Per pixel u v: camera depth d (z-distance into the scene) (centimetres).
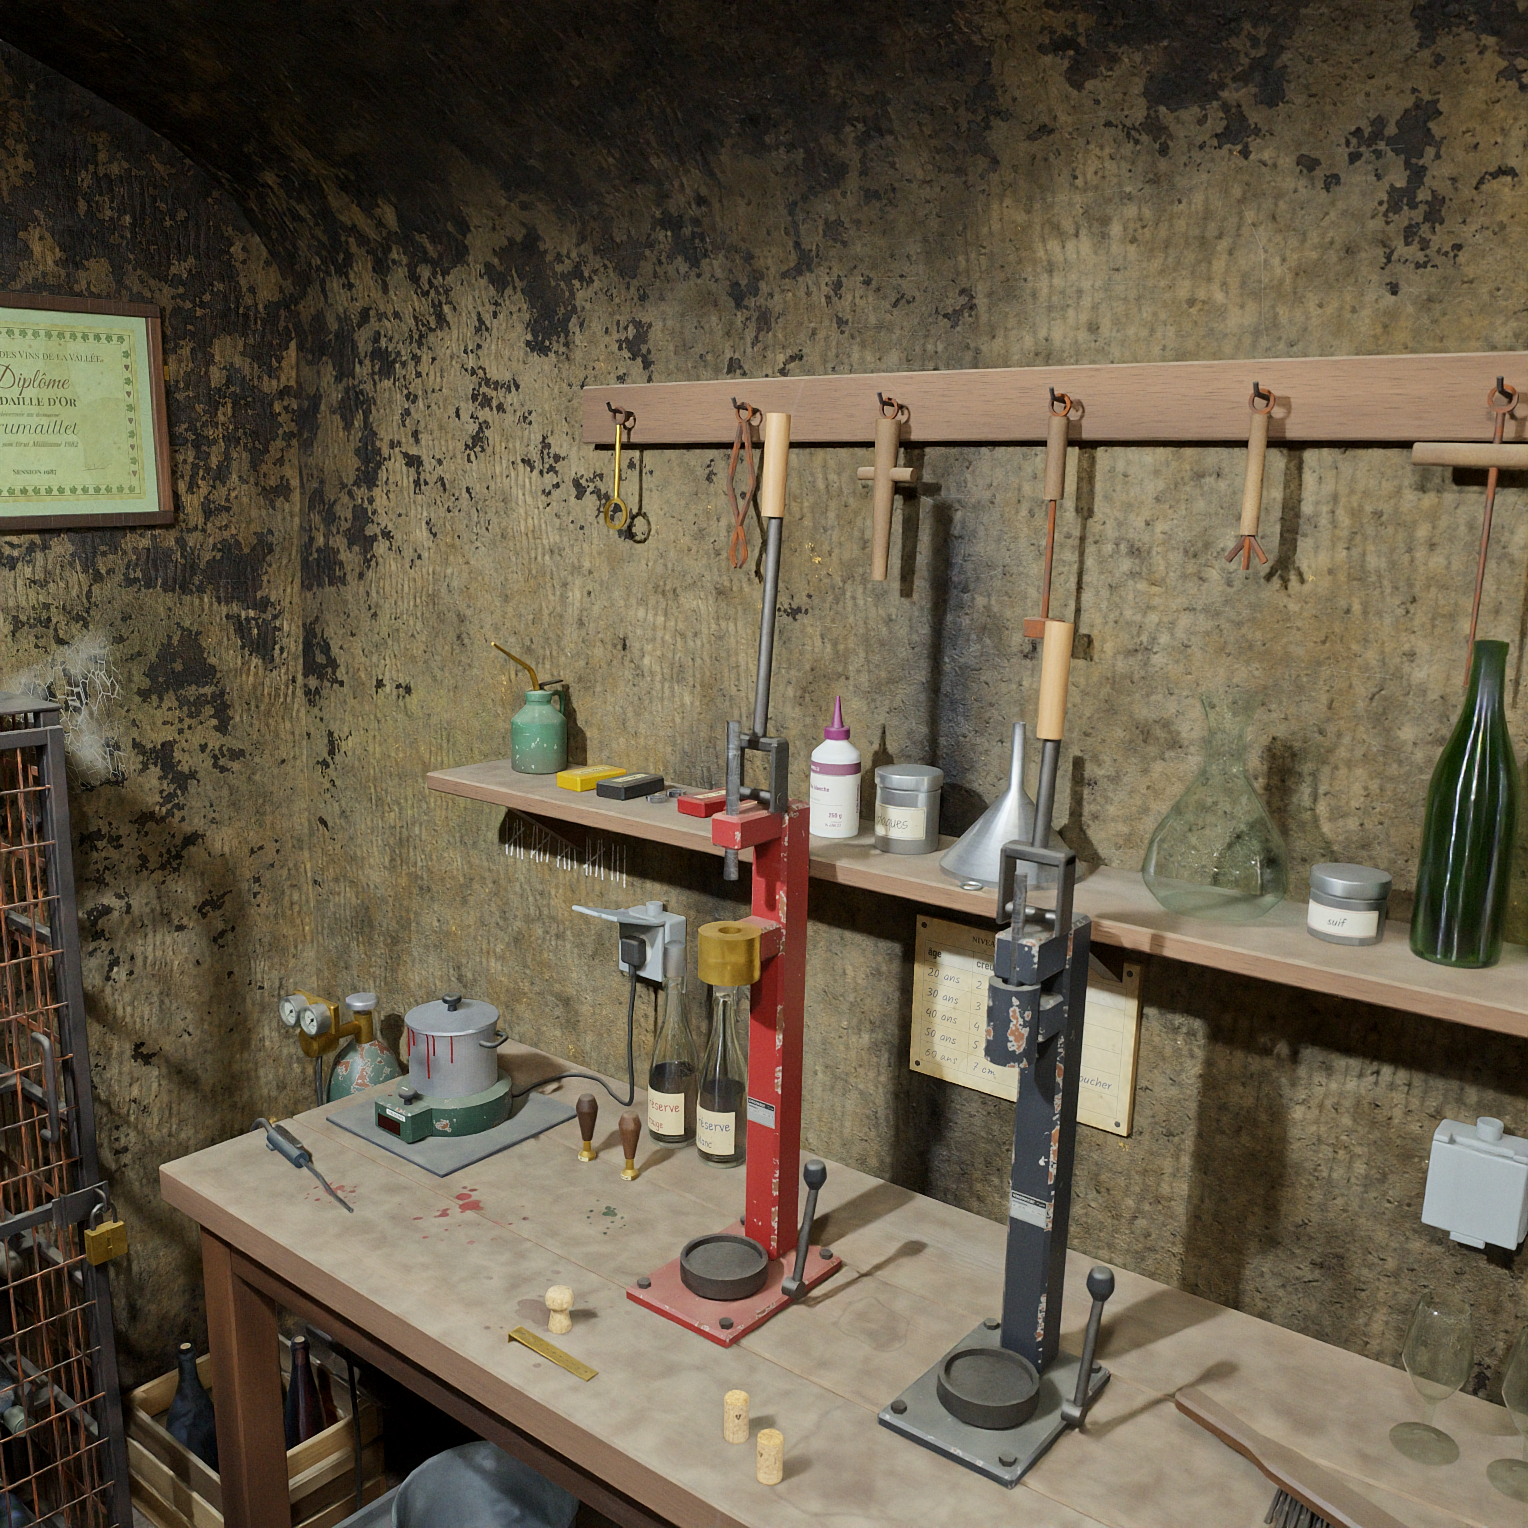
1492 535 129.7
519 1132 193.8
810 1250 163.3
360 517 238.2
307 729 256.3
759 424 178.1
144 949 237.2
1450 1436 133.2
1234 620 146.3
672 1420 134.7
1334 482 138.0
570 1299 148.1
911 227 161.5
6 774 192.5
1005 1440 130.2
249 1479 187.5
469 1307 152.8
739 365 183.0
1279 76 129.2
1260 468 136.2
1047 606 153.0
